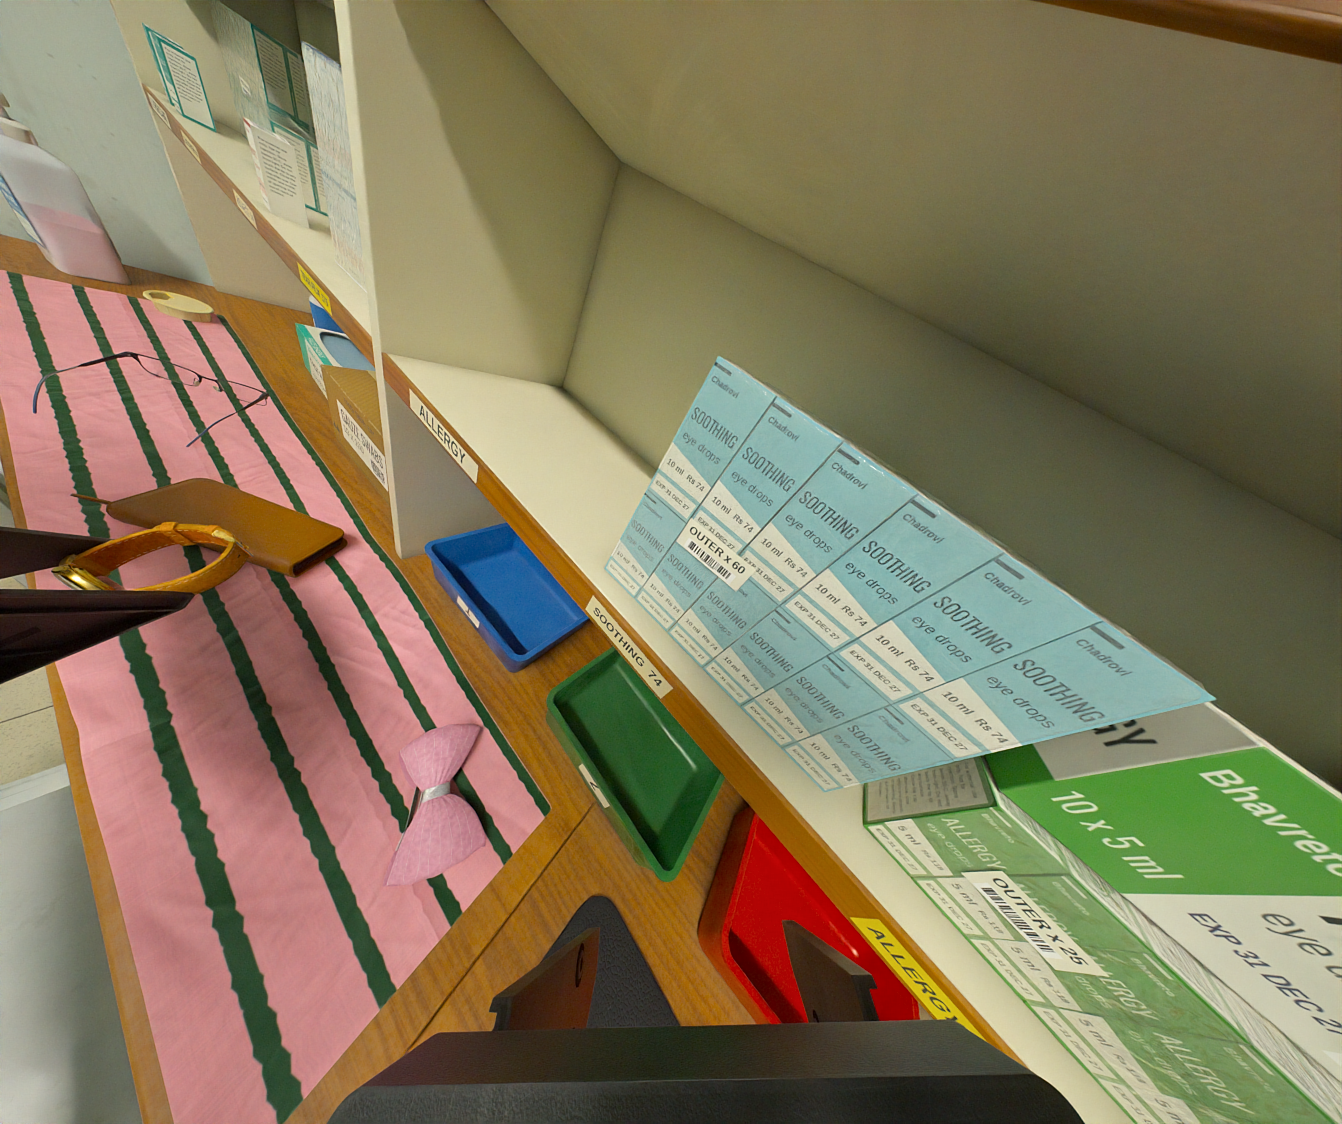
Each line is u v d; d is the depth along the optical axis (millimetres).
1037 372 176
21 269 455
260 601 318
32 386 356
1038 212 96
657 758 397
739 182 189
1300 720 168
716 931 275
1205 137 62
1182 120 62
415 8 169
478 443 232
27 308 418
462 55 189
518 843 285
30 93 445
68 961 425
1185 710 101
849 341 229
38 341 395
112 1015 416
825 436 109
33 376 364
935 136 94
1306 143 56
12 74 432
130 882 193
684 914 306
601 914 277
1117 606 193
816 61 96
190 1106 161
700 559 155
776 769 157
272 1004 188
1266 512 156
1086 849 117
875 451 240
